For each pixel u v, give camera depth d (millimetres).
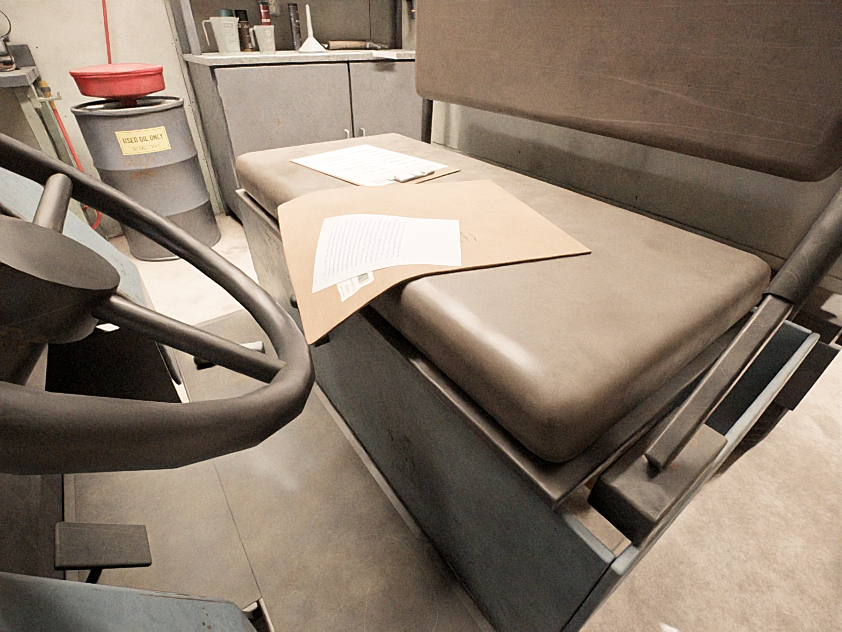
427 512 650
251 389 958
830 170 497
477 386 400
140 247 2058
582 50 685
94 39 1881
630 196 839
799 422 1274
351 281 513
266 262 1004
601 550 335
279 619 580
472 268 494
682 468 349
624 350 376
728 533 982
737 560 928
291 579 625
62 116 1949
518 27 769
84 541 508
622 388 353
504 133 1053
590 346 377
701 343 440
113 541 536
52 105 1520
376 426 716
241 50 2265
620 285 470
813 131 484
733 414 725
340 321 489
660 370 391
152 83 1768
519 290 457
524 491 394
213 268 376
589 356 365
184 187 1993
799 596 862
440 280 472
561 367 353
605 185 876
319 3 2375
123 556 528
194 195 2058
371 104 2276
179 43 2084
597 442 402
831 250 320
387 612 591
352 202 656
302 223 635
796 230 631
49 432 113
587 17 659
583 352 370
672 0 556
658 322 411
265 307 352
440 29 933
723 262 524
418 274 477
